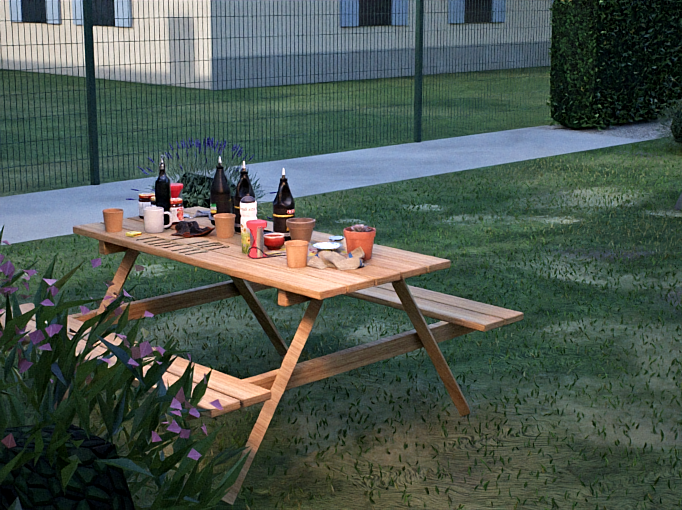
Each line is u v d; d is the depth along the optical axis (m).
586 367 5.425
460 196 9.859
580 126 14.385
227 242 4.592
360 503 3.988
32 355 2.039
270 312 6.326
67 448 2.143
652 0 14.793
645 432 4.633
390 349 4.415
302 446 4.481
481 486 4.127
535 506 3.969
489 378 5.268
